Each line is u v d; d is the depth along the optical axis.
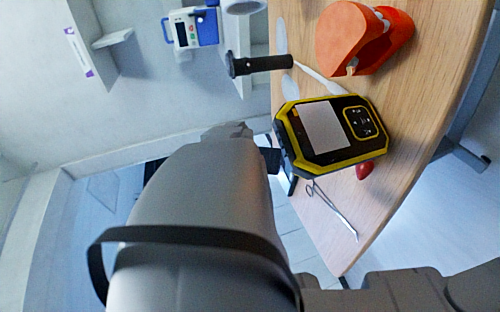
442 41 0.102
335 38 0.141
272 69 0.333
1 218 0.716
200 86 1.109
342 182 0.283
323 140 0.160
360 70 0.165
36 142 0.894
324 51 0.160
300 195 0.468
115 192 2.343
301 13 0.261
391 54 0.147
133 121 1.104
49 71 0.692
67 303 0.994
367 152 0.163
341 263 0.332
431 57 0.115
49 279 0.709
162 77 0.984
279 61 0.325
